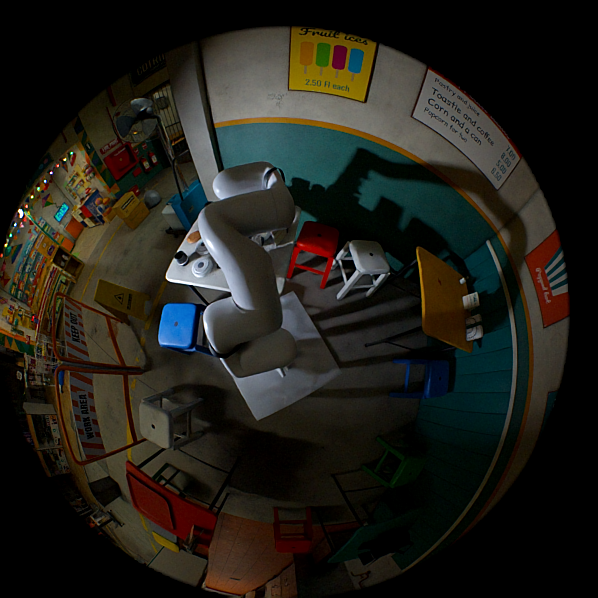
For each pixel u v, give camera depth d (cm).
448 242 83.8
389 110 24.3
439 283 69.6
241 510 77.4
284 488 90.1
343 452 101.9
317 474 95.2
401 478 55.3
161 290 142.8
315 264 152.5
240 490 87.5
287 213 24.4
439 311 64.1
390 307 141.2
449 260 98.6
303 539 39.1
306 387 60.5
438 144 26.2
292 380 61.3
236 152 74.2
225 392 117.4
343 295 134.3
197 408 111.9
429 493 36.0
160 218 179.1
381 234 114.0
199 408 112.0
